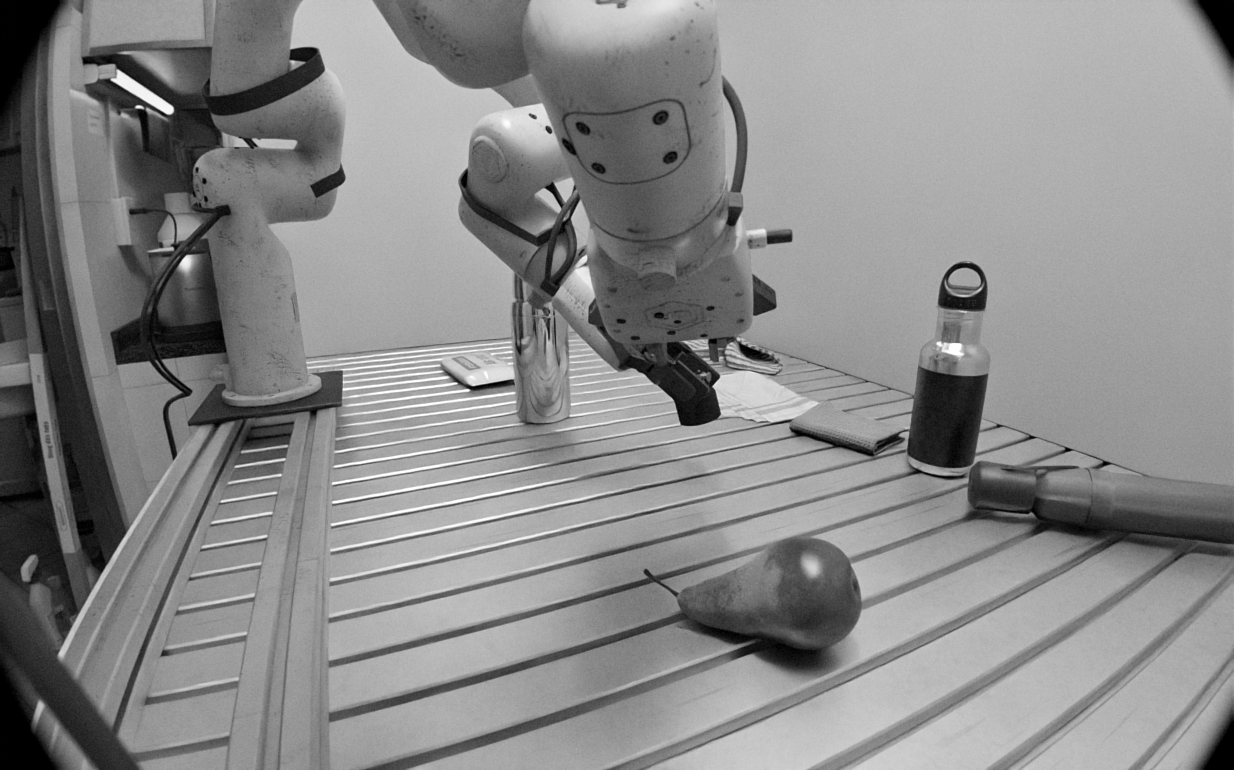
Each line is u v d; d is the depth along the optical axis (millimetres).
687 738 310
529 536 512
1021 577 436
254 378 719
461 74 263
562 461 668
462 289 1264
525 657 369
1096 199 611
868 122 896
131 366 1331
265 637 321
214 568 454
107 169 1332
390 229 1174
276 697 287
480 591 436
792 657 366
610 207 267
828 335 1042
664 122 218
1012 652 358
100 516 1290
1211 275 514
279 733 265
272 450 699
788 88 1046
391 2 503
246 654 307
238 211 659
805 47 991
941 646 369
